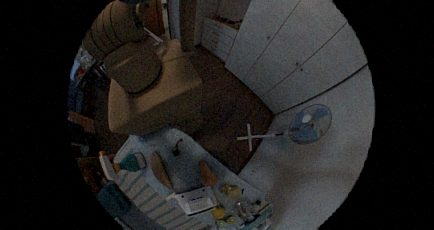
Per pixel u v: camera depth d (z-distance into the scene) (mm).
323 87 572
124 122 143
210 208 190
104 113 719
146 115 192
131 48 83
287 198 285
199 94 287
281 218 165
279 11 405
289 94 1067
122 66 86
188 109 349
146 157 266
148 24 1172
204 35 1503
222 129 1292
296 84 886
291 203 224
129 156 178
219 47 1540
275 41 726
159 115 242
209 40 1542
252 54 1089
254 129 1420
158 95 193
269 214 209
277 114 1514
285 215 169
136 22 56
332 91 458
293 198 248
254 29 777
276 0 312
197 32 1452
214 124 1289
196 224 316
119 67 81
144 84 168
